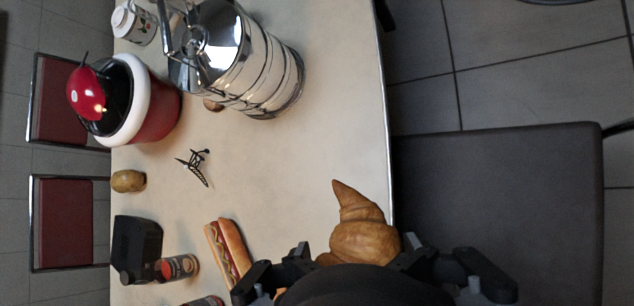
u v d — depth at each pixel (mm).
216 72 417
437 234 571
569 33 659
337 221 474
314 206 504
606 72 608
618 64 594
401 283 104
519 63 748
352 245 212
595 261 387
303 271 174
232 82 432
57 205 1184
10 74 1700
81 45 2024
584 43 637
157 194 796
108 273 2059
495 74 795
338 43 485
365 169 448
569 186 418
